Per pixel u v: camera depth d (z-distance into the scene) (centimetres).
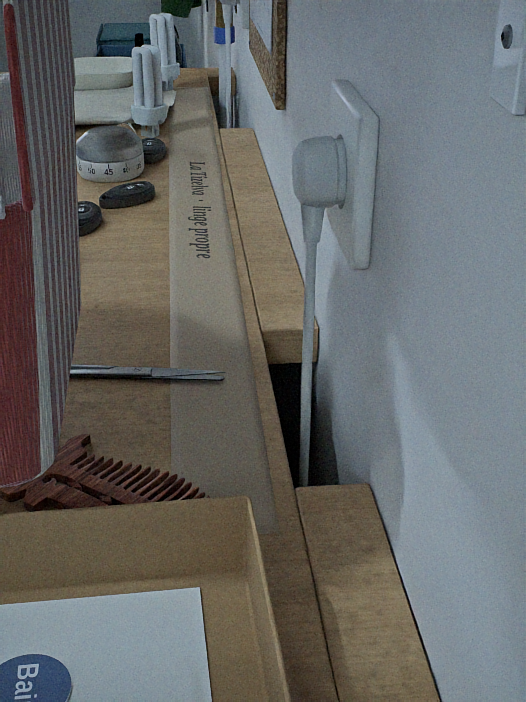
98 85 124.2
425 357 37.6
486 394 30.2
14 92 30.4
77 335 63.9
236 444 52.5
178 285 70.9
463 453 33.0
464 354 32.4
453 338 33.6
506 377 28.3
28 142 31.5
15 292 33.8
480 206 30.0
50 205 37.3
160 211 85.1
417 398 39.2
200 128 109.4
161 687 36.8
